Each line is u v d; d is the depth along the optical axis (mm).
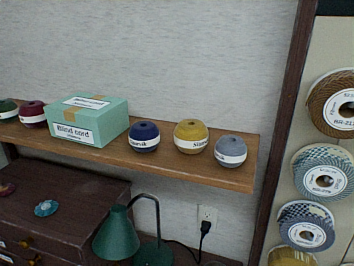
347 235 673
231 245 923
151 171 573
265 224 737
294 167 593
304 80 541
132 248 640
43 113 724
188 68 682
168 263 892
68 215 765
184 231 974
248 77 640
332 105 480
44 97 906
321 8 474
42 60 835
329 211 640
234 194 817
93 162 972
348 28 477
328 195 568
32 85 900
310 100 511
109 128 650
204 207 878
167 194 916
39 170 966
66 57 798
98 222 740
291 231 644
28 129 730
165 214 967
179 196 901
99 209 786
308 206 637
